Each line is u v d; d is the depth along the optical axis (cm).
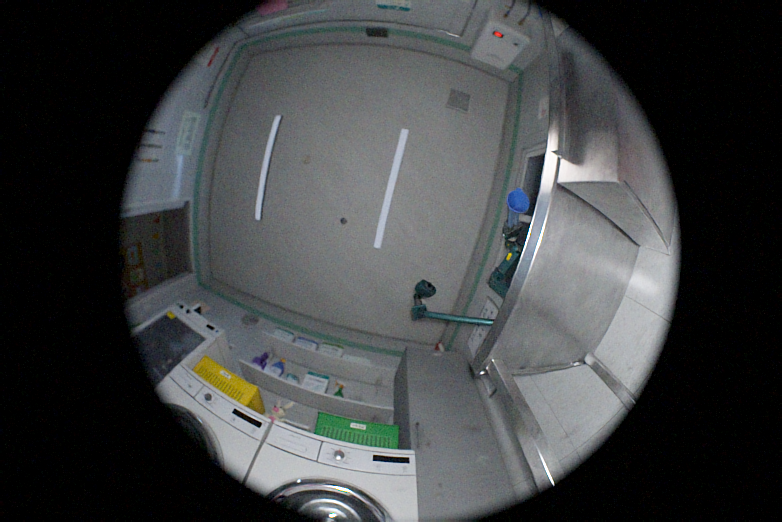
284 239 189.3
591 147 19.5
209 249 190.7
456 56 134.3
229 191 174.5
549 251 34.5
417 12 82.9
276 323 181.6
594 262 35.3
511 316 36.4
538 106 102.4
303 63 139.5
